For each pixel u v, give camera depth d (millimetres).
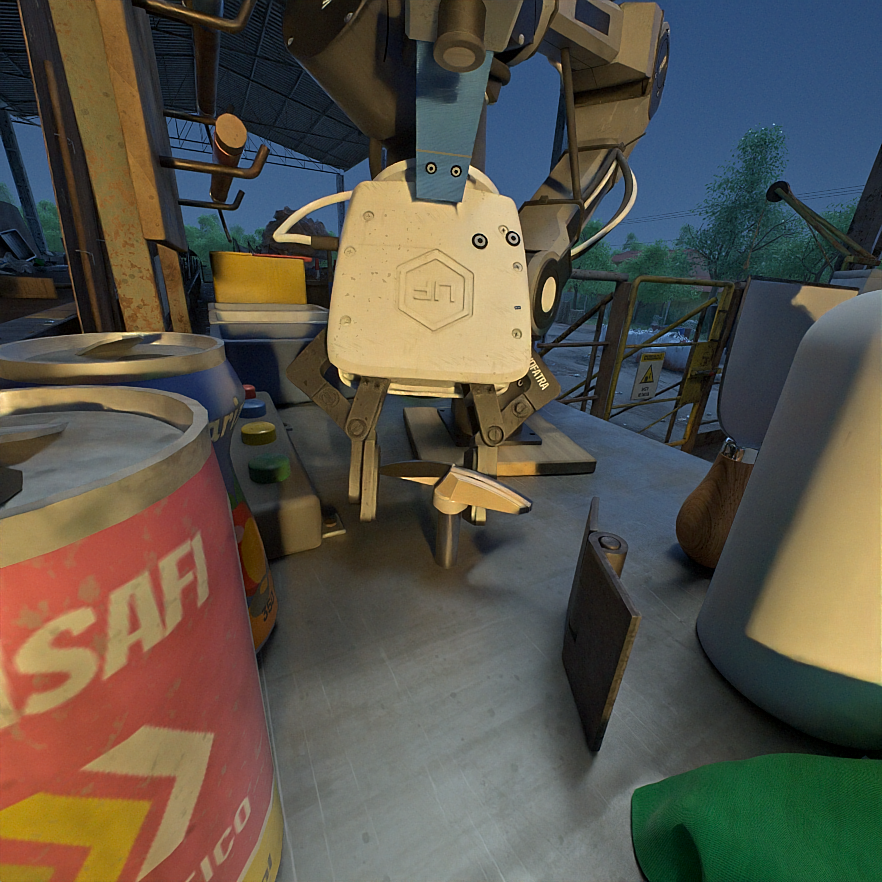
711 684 164
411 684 157
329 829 115
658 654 176
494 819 119
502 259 203
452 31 124
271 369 437
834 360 123
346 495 286
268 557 216
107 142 321
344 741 137
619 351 2052
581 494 306
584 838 116
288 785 125
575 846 115
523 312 202
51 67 746
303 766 130
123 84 294
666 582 219
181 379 111
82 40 297
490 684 159
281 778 126
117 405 77
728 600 162
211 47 445
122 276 354
